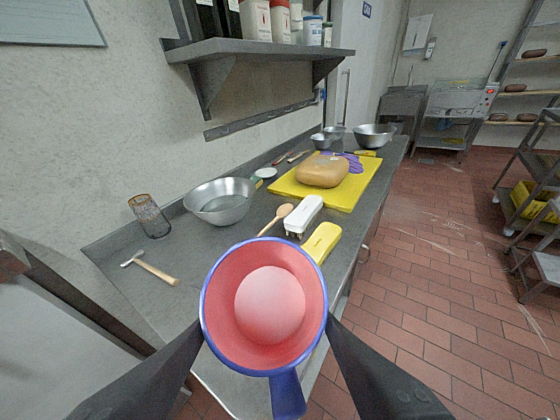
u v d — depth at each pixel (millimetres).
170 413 877
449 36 2642
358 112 2012
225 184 730
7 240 391
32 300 414
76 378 525
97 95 475
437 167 2778
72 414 64
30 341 429
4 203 406
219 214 556
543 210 1238
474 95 2362
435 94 2544
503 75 2382
